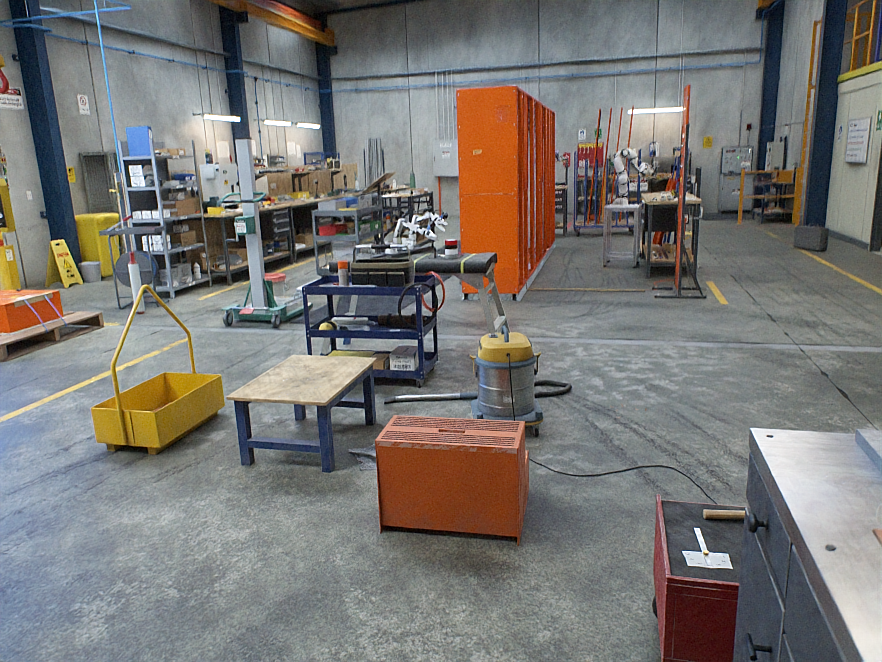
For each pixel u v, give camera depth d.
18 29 8.625
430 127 17.068
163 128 11.459
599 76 15.792
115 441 3.536
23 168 8.767
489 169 6.684
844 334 5.250
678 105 15.496
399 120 17.222
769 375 4.373
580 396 4.125
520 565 2.442
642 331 5.566
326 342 5.037
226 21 13.065
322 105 17.542
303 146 16.612
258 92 14.465
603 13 15.447
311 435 3.689
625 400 4.030
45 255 9.141
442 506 2.611
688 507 2.014
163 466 3.373
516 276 6.878
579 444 3.443
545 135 9.306
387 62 16.942
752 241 10.671
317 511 2.878
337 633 2.125
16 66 8.628
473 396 4.136
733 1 14.748
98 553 2.624
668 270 8.366
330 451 3.212
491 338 3.584
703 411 3.814
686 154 6.417
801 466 1.186
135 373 4.946
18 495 3.126
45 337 5.922
